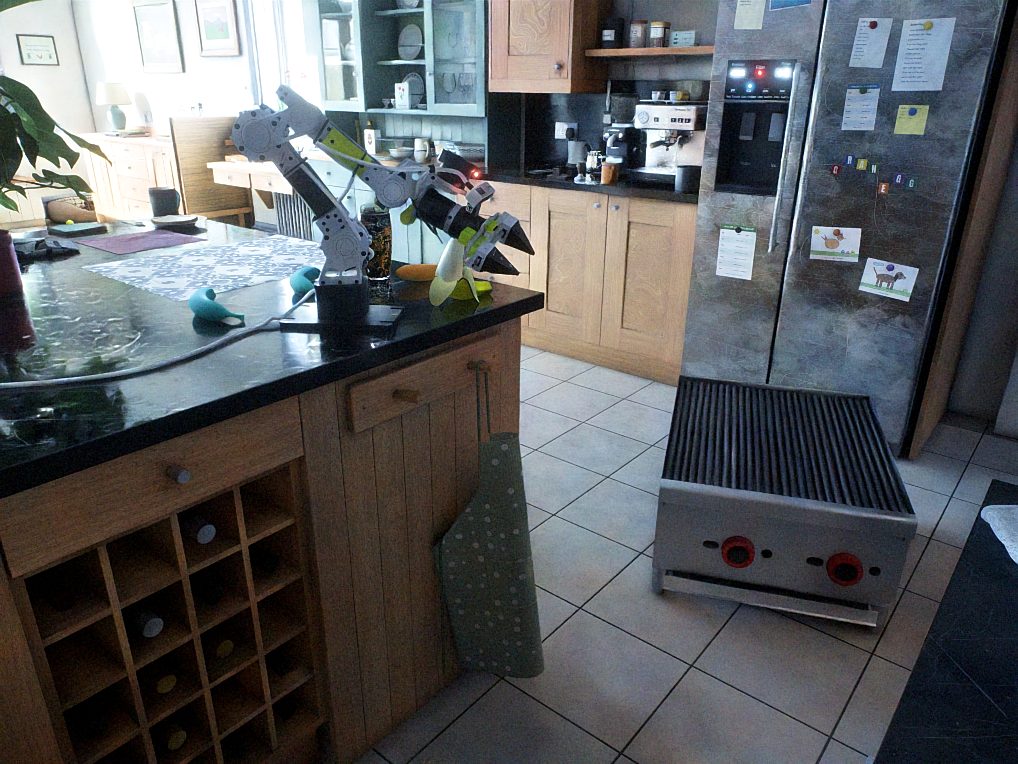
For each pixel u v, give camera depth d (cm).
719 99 279.1
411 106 471.9
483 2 383.2
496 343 152.6
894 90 241.7
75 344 124.4
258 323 136.2
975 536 73.1
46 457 87.4
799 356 287.8
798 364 289.0
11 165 129.1
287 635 133.3
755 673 178.1
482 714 165.8
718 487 188.0
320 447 124.8
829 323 276.8
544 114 414.3
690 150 336.2
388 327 132.6
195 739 125.9
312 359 118.6
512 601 158.8
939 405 301.1
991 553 70.4
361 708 150.7
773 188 278.4
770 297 288.5
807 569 189.0
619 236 336.8
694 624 194.2
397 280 167.3
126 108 724.9
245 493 134.8
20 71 717.2
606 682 175.0
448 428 150.2
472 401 154.2
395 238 456.7
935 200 243.3
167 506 105.3
